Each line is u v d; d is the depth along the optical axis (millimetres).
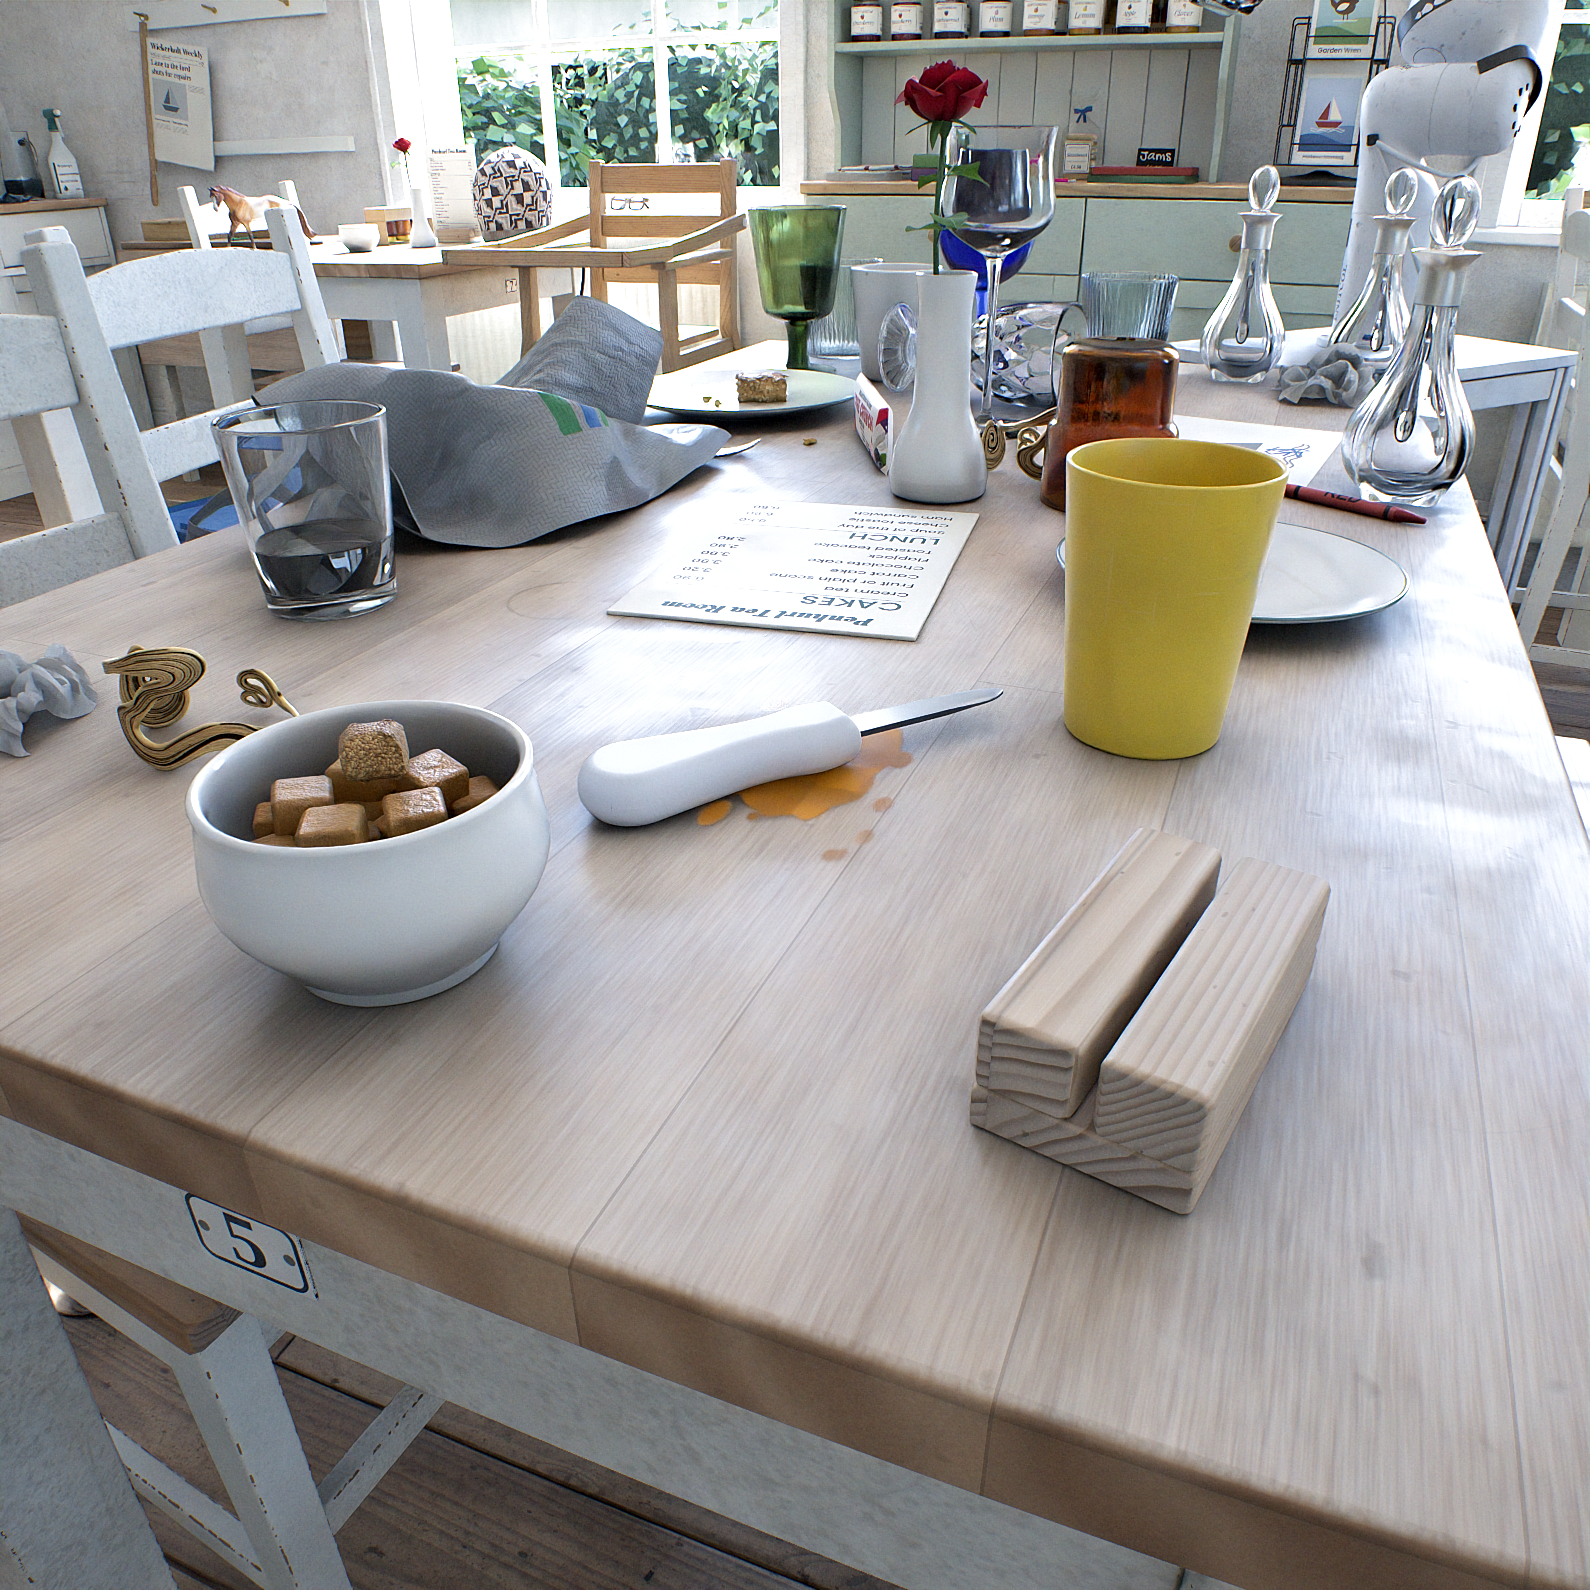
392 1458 768
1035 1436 209
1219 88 2495
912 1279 235
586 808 391
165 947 335
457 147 2901
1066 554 425
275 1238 331
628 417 836
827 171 3056
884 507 724
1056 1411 210
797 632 546
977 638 538
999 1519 264
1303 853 374
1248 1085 268
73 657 485
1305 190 2389
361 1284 326
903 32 2689
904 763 431
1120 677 417
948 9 2626
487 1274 254
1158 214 2507
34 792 417
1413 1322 224
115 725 466
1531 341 2591
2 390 802
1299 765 427
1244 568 395
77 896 358
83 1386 616
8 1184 391
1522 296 2621
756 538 669
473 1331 314
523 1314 256
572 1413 314
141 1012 309
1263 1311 227
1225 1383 213
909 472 732
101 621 571
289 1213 275
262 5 3396
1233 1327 224
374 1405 1030
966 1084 284
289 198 3057
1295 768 425
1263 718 461
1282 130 2651
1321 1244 240
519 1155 265
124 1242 375
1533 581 2066
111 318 1099
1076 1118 257
